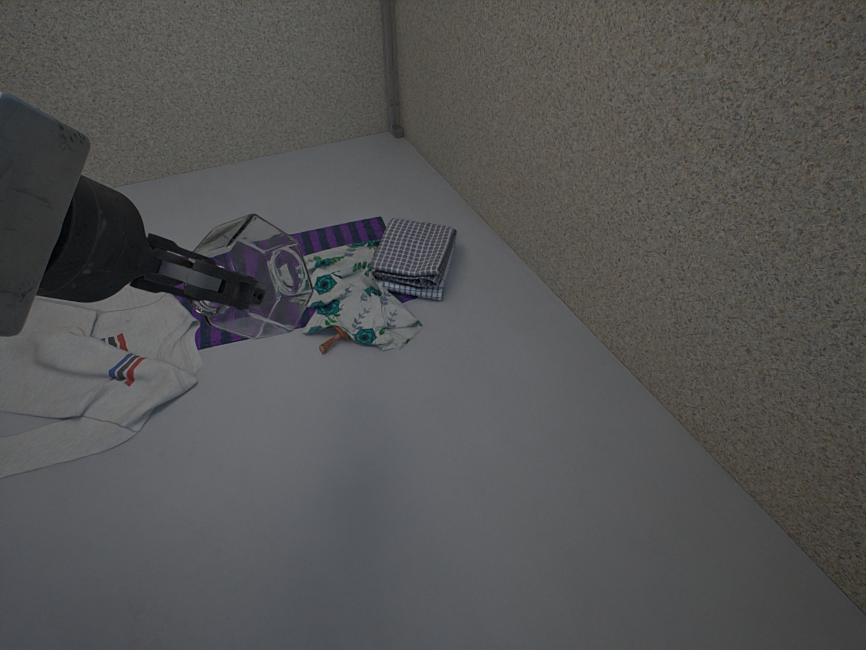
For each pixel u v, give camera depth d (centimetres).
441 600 50.8
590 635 48.7
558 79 66.2
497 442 64.3
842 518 49.0
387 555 53.9
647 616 49.9
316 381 71.2
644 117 55.0
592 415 67.4
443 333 78.4
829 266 42.1
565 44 62.7
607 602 50.8
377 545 54.7
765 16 40.2
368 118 127.7
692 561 53.8
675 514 57.6
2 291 17.3
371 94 123.2
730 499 59.0
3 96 15.6
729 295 52.5
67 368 69.8
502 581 52.1
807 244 43.2
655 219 58.6
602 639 48.4
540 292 85.8
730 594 51.5
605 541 55.3
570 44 61.9
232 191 109.5
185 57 98.4
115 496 58.5
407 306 82.9
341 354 75.0
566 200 73.6
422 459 62.4
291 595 51.0
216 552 54.0
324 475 60.7
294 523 56.4
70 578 51.9
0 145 15.9
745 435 56.9
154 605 50.2
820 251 42.4
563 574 52.7
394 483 60.0
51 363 70.2
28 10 82.7
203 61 100.4
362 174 115.7
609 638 48.5
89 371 69.5
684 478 60.9
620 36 54.3
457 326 79.6
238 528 55.9
